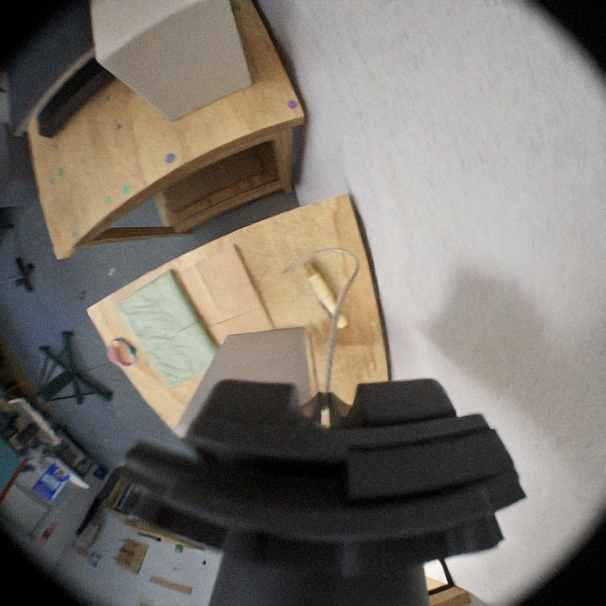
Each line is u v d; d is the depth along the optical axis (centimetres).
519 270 7.5
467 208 9.9
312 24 12.7
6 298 112.4
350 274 30.9
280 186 87.4
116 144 27.4
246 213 109.2
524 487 6.6
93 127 24.9
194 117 27.8
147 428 171.0
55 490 64.9
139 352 34.4
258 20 20.4
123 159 28.8
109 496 157.4
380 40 7.9
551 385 5.9
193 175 76.2
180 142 29.2
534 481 5.9
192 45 13.5
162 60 13.8
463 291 13.0
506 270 8.4
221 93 25.4
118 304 29.0
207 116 28.0
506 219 7.4
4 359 133.0
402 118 11.5
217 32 12.9
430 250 15.8
